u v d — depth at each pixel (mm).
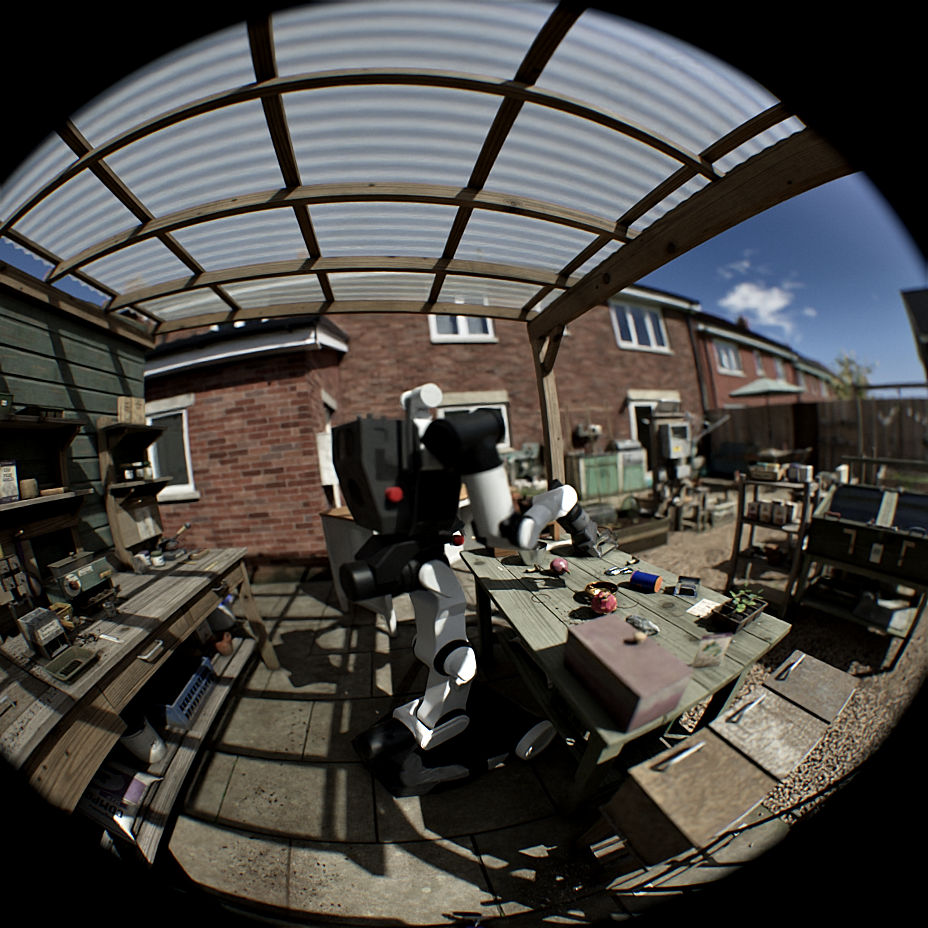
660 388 6393
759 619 540
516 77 226
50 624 352
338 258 1091
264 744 894
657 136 295
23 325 434
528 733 845
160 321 1348
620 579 1024
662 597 831
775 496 3634
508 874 258
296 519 2892
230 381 2691
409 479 739
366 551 805
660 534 2873
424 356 5559
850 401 2636
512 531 670
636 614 776
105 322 936
